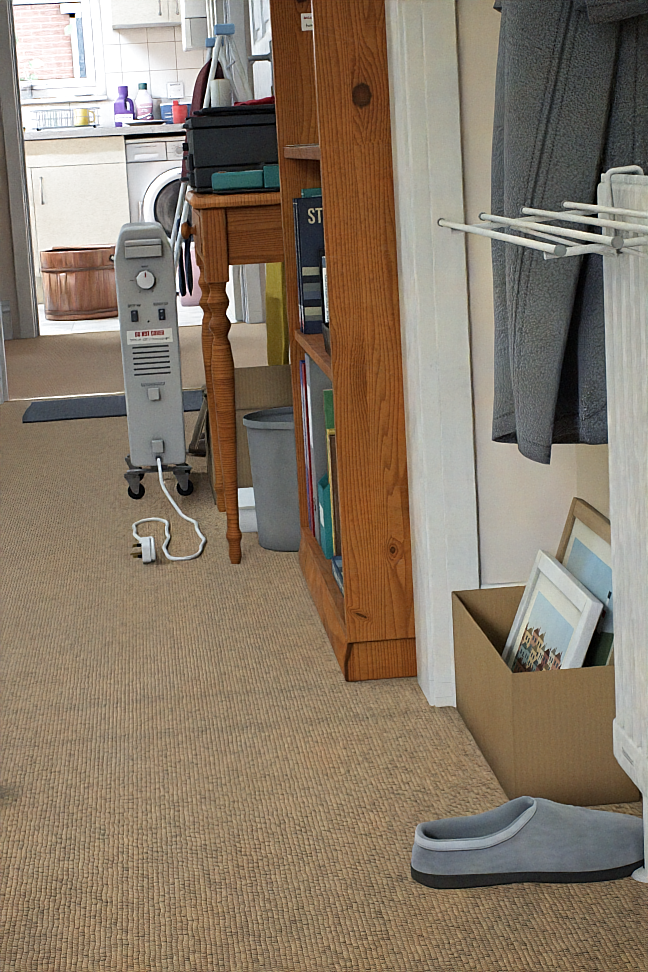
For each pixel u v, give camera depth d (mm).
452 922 1928
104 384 6521
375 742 2513
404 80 2503
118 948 1911
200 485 4483
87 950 1910
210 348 4067
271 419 3822
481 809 2244
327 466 3315
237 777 2406
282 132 3418
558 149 1998
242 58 8198
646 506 1734
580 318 2062
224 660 2953
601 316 2043
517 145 2015
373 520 2758
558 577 2416
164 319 4160
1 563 3748
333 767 2423
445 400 2567
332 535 3258
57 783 2421
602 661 2290
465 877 2008
